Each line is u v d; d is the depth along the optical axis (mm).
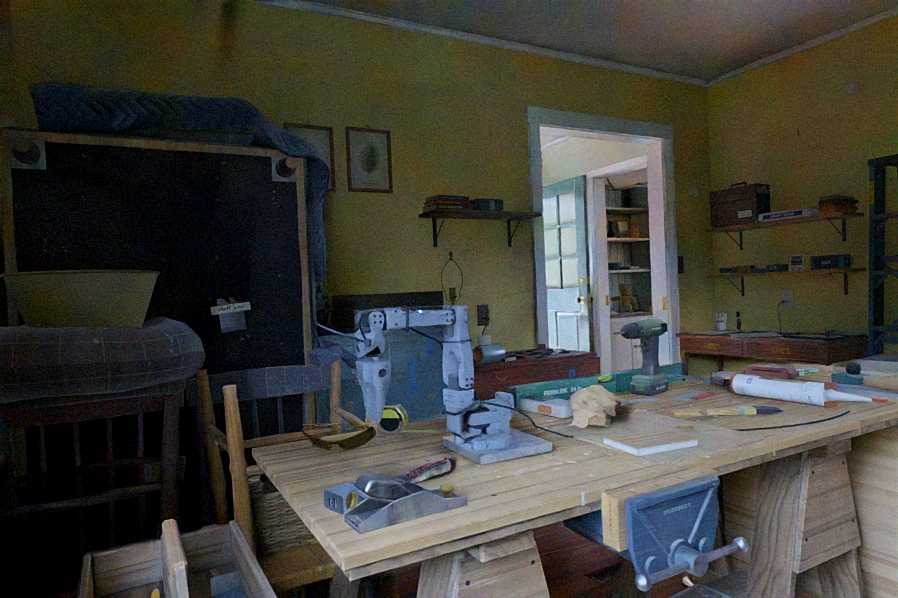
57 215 1624
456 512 775
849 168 3349
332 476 952
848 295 3384
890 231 3183
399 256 3001
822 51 3448
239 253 1853
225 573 959
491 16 3025
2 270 1856
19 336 999
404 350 2469
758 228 3819
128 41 2427
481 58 3247
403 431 1218
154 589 906
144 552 929
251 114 1847
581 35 3303
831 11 3139
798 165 3601
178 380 1163
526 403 1373
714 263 4149
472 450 1008
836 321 3448
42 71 2286
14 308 1579
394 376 2447
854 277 3352
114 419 1684
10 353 976
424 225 3070
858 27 3263
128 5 2428
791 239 3660
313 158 1996
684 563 805
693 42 3468
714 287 4158
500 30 3193
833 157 3421
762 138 3796
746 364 3967
